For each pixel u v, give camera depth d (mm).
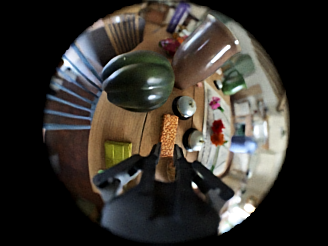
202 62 88
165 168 173
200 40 56
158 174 163
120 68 55
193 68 108
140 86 72
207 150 242
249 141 845
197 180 59
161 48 203
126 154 125
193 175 65
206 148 240
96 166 100
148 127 165
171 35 254
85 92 525
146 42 176
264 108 1217
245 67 1559
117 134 134
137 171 66
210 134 256
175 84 187
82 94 502
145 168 51
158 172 164
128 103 82
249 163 1510
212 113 274
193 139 177
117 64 51
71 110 414
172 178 144
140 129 157
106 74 56
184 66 114
